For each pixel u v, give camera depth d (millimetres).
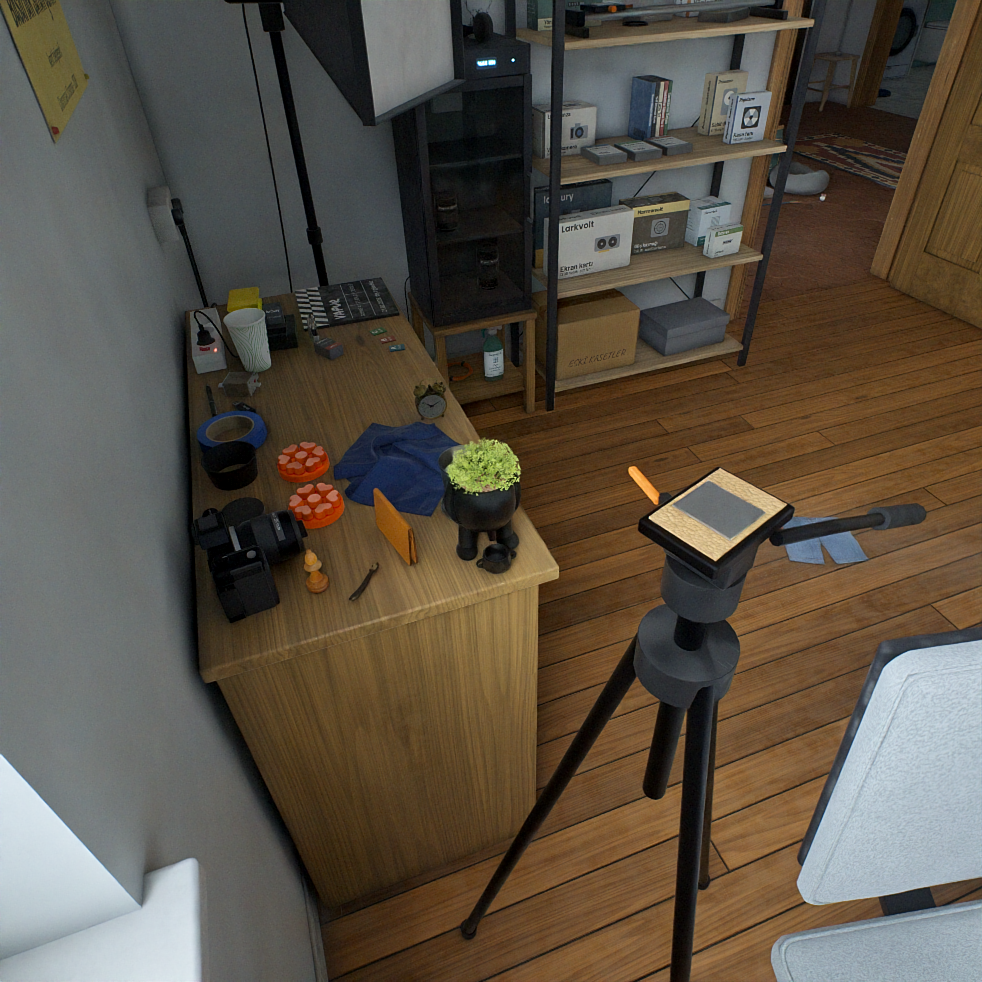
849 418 2599
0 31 744
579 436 2569
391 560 977
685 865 693
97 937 506
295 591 938
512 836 1451
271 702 940
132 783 566
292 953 1038
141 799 577
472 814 1332
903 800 706
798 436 2527
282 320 1499
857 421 2582
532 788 1354
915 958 871
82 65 1193
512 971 1272
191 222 2247
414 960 1291
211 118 2098
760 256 2614
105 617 602
